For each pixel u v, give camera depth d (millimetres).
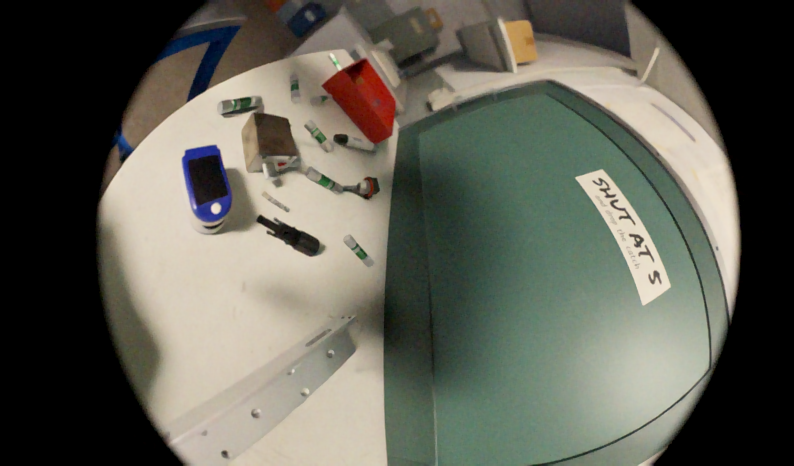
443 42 1588
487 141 320
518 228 215
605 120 197
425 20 1121
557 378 117
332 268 189
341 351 158
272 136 113
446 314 209
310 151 190
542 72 417
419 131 462
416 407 161
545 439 85
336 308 177
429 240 272
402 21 1127
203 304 63
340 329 142
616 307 114
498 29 353
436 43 1402
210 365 51
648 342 71
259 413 62
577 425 76
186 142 51
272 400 77
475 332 183
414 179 356
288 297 131
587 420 73
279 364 89
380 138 338
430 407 155
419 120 509
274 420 68
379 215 312
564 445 69
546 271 175
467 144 343
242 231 104
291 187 158
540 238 195
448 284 226
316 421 100
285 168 149
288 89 155
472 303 201
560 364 123
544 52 563
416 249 271
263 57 710
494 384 145
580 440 62
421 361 189
